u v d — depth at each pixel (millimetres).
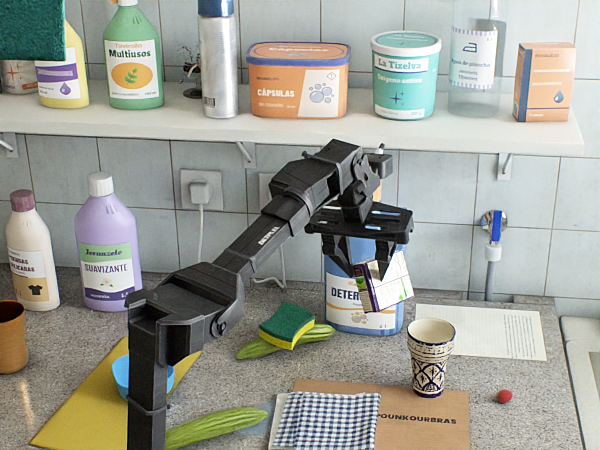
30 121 1579
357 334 1743
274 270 1921
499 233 1737
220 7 1497
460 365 1650
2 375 1637
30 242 1758
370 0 1649
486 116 1577
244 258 1065
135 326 983
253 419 1490
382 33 1585
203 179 1840
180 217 1897
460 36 1521
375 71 1553
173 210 1892
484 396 1569
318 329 1704
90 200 1737
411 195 1804
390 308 1707
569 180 1746
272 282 1921
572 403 1550
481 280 1865
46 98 1631
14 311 1649
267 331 1649
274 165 1816
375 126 1539
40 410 1547
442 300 1851
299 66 1530
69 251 1970
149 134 1558
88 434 1485
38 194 1919
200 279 1044
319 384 1598
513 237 1814
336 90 1549
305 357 1677
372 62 1567
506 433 1482
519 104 1534
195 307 1003
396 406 1541
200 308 1002
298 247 1890
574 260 1817
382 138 1504
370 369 1642
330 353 1688
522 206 1782
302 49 1583
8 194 1929
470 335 1734
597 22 1612
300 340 1693
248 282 1943
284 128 1534
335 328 1752
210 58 1533
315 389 1585
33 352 1700
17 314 1649
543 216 1786
